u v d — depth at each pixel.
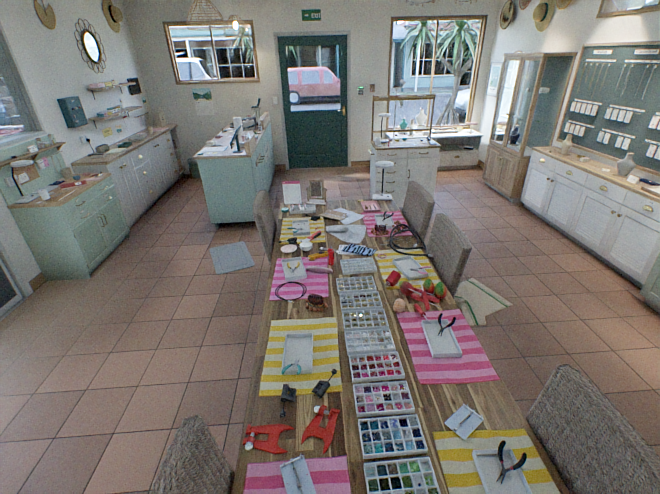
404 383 1.360
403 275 2.035
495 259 3.591
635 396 2.150
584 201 3.617
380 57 5.790
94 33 4.451
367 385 1.351
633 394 2.162
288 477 1.071
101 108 4.511
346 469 1.092
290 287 1.956
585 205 3.616
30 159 3.297
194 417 0.999
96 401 2.208
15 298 3.100
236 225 4.459
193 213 4.835
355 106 6.131
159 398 2.217
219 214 4.268
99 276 3.483
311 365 1.430
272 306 1.814
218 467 1.044
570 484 1.060
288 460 1.121
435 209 4.765
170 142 5.726
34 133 3.390
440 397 1.314
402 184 4.408
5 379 2.378
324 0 5.358
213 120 6.072
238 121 4.938
